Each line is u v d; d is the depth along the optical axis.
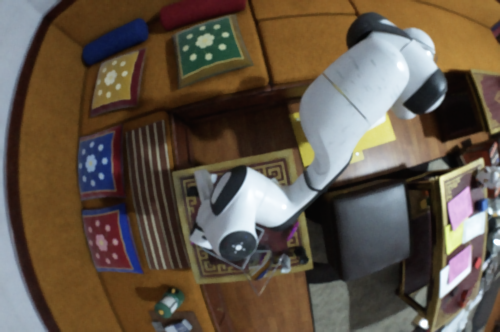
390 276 1.238
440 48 0.995
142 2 0.909
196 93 1.029
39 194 0.638
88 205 0.986
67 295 0.591
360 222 0.922
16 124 0.517
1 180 0.428
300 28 1.046
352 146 0.292
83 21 0.815
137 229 0.952
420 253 1.143
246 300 1.293
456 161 1.282
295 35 1.041
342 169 0.337
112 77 0.953
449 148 1.337
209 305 0.956
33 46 0.559
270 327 1.250
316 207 1.348
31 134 0.622
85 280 0.777
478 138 1.319
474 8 0.834
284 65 1.020
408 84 0.261
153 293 0.902
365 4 1.063
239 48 0.944
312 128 0.280
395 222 0.907
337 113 0.251
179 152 1.139
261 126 1.444
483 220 0.668
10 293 0.252
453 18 1.033
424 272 1.115
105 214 0.877
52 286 0.520
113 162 0.913
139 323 0.875
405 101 0.287
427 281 1.098
